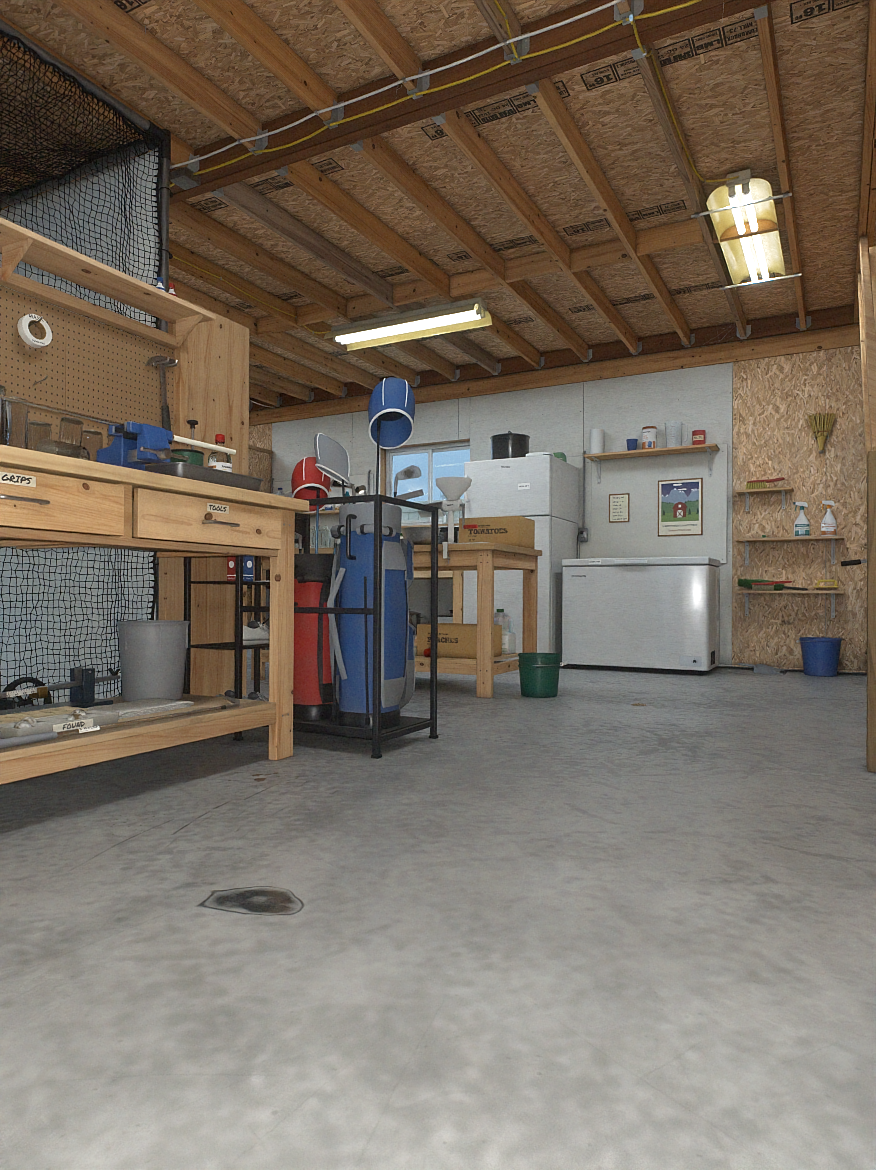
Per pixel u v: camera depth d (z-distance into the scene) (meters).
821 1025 0.998
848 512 5.584
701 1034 0.975
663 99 3.108
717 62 3.048
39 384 2.427
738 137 3.545
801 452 5.737
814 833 1.810
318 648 2.929
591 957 1.181
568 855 1.645
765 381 5.862
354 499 2.662
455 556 4.276
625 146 3.621
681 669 5.451
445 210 4.127
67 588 3.284
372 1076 0.886
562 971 1.137
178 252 4.661
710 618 5.436
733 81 3.160
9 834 1.764
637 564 5.604
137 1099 0.843
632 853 1.661
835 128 3.473
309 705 2.948
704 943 1.231
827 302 5.520
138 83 3.197
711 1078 0.886
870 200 3.837
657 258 4.819
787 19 2.819
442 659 4.312
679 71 3.102
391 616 2.749
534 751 2.743
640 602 5.592
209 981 1.101
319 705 2.956
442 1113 0.823
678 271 5.010
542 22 2.812
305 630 2.955
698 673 5.454
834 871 1.559
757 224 4.144
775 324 5.792
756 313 5.742
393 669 2.769
